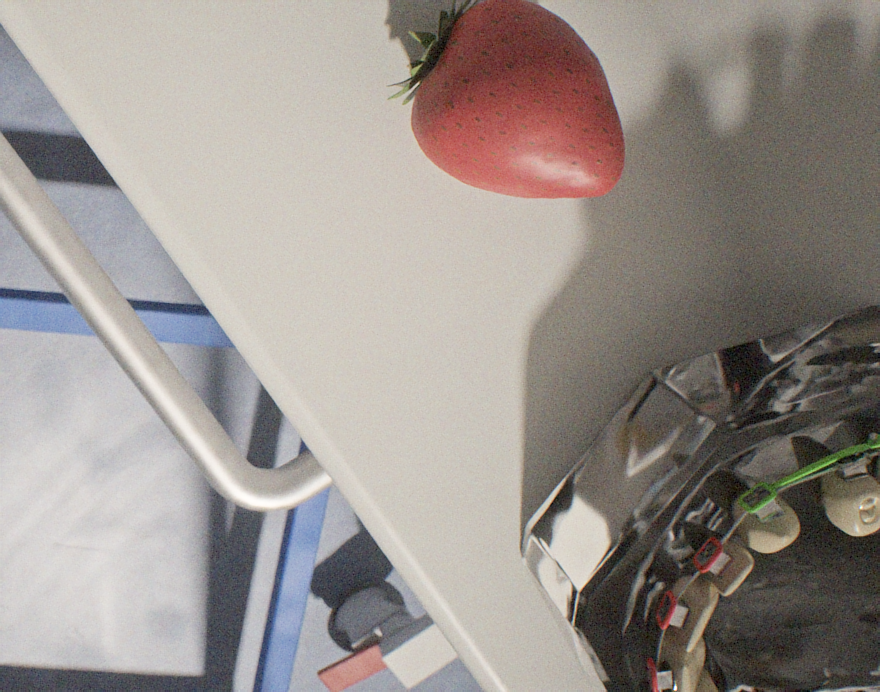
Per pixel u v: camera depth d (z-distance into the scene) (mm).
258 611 1271
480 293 201
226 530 1238
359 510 215
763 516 181
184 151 191
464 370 206
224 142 191
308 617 1277
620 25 189
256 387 1190
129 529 1230
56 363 1168
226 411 1196
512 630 223
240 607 1268
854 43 192
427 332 203
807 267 204
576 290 202
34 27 183
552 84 167
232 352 1176
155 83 187
